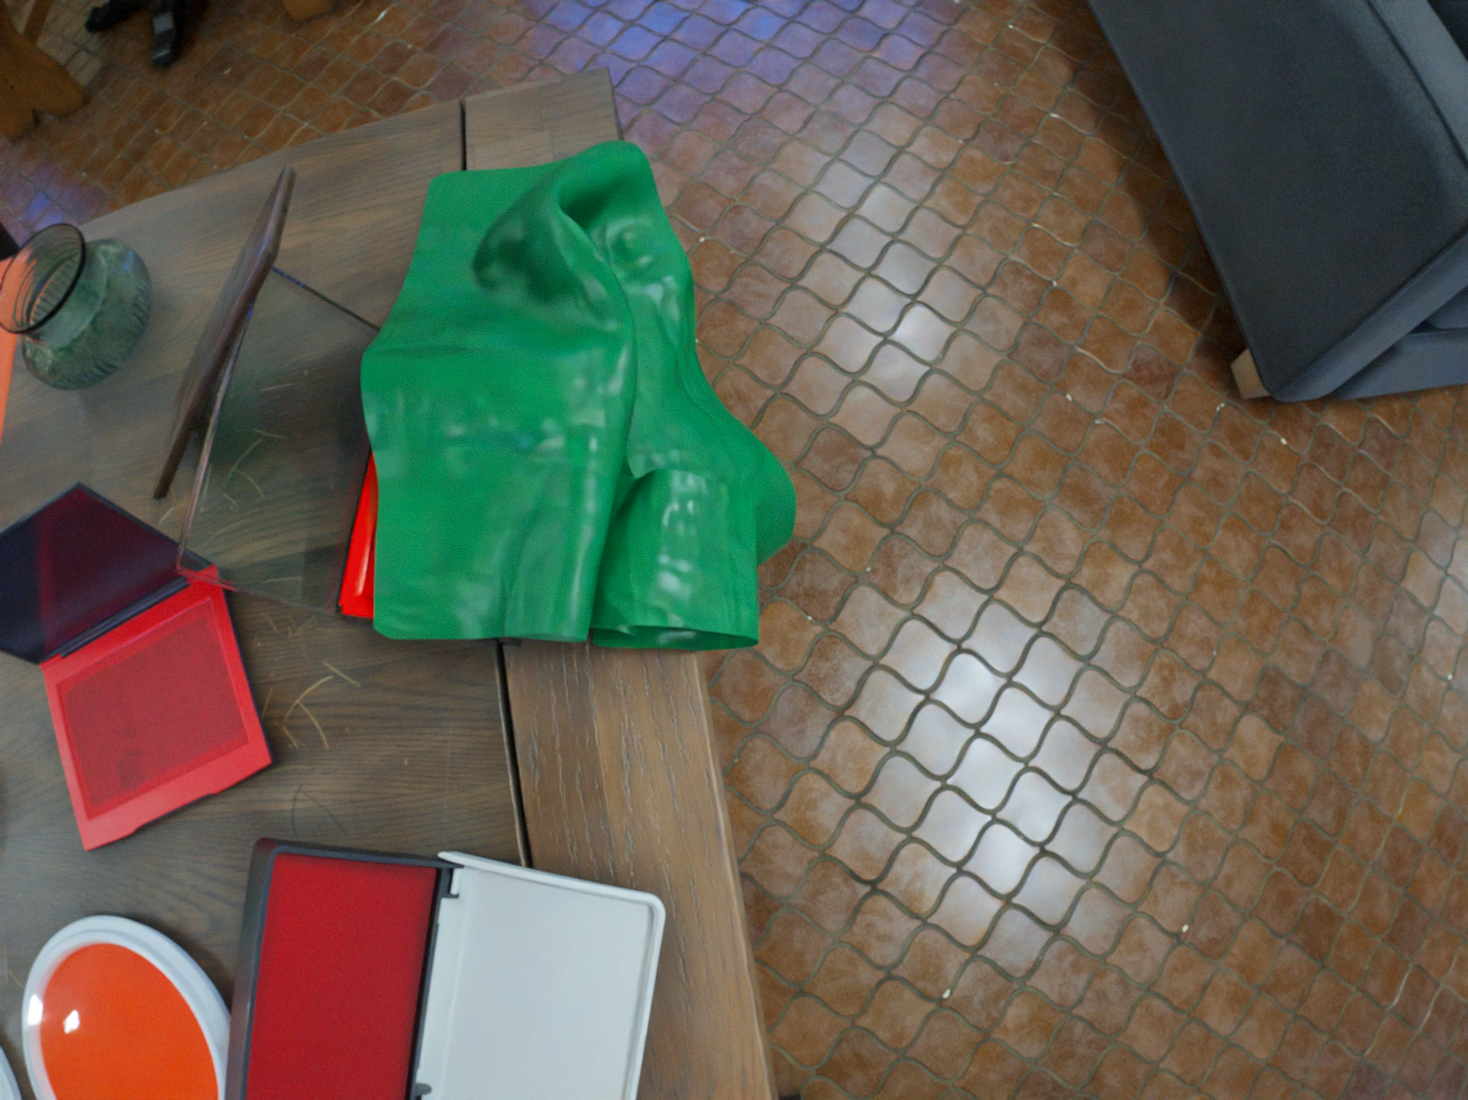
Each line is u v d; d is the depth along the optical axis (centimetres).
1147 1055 99.8
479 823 36.2
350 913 30.6
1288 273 99.3
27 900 35.6
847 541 117.9
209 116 143.4
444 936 34.5
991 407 121.7
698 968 34.5
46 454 41.5
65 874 35.9
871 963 105.1
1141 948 103.4
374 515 38.1
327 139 45.4
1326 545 115.0
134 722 37.0
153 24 143.8
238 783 36.8
